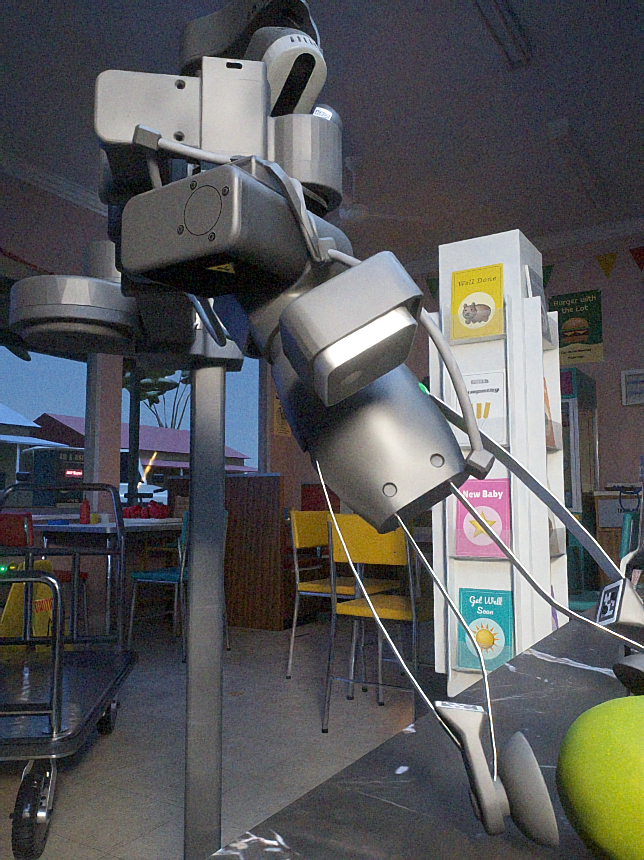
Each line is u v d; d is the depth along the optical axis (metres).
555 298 5.987
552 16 3.294
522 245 1.670
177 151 0.333
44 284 0.650
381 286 0.267
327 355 0.262
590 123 4.225
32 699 2.122
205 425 0.772
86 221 5.170
